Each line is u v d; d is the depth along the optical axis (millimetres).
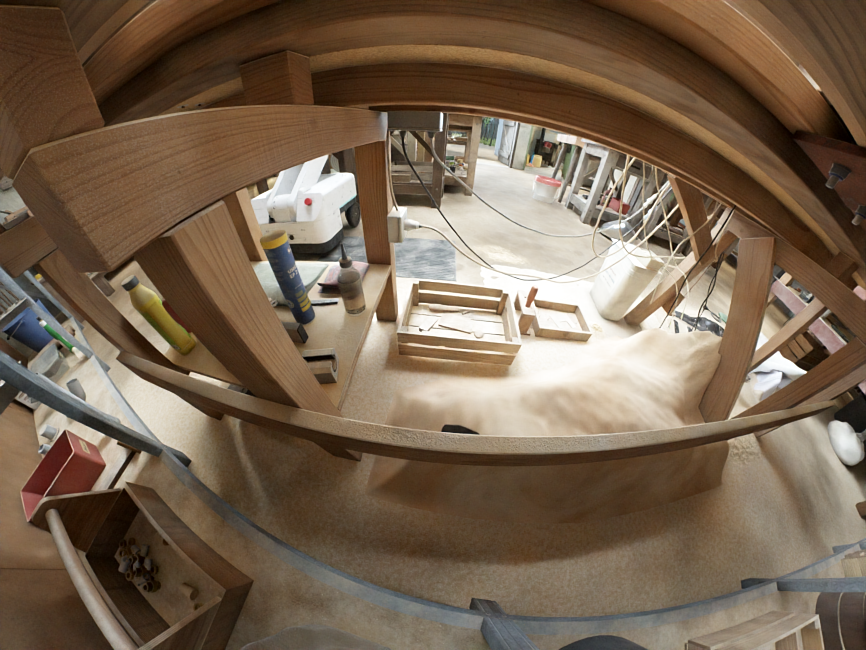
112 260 62
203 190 110
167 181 82
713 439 280
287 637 157
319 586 277
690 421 501
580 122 237
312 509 463
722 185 225
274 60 129
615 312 981
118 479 283
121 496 224
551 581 359
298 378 273
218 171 117
